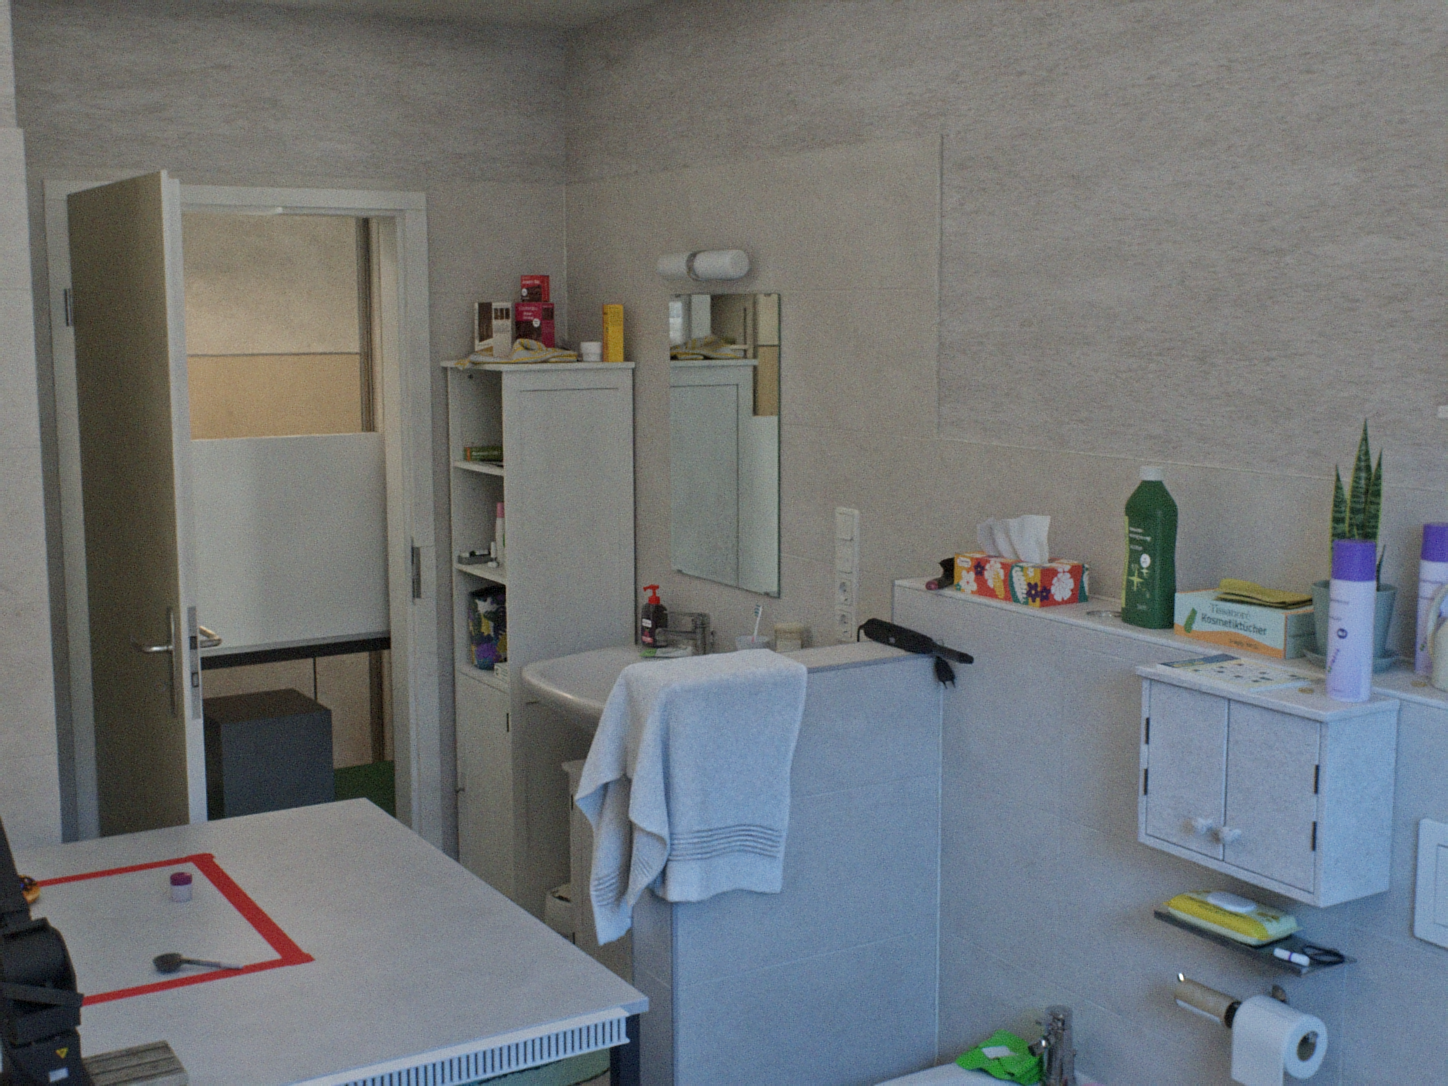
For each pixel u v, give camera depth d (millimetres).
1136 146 2962
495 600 4675
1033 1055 2868
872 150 3591
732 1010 3052
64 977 2224
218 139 4339
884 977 3223
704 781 2949
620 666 4360
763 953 3073
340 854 3277
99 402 3982
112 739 4122
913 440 3541
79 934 2862
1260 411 2770
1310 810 2316
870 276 3628
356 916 2943
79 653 4279
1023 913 3059
